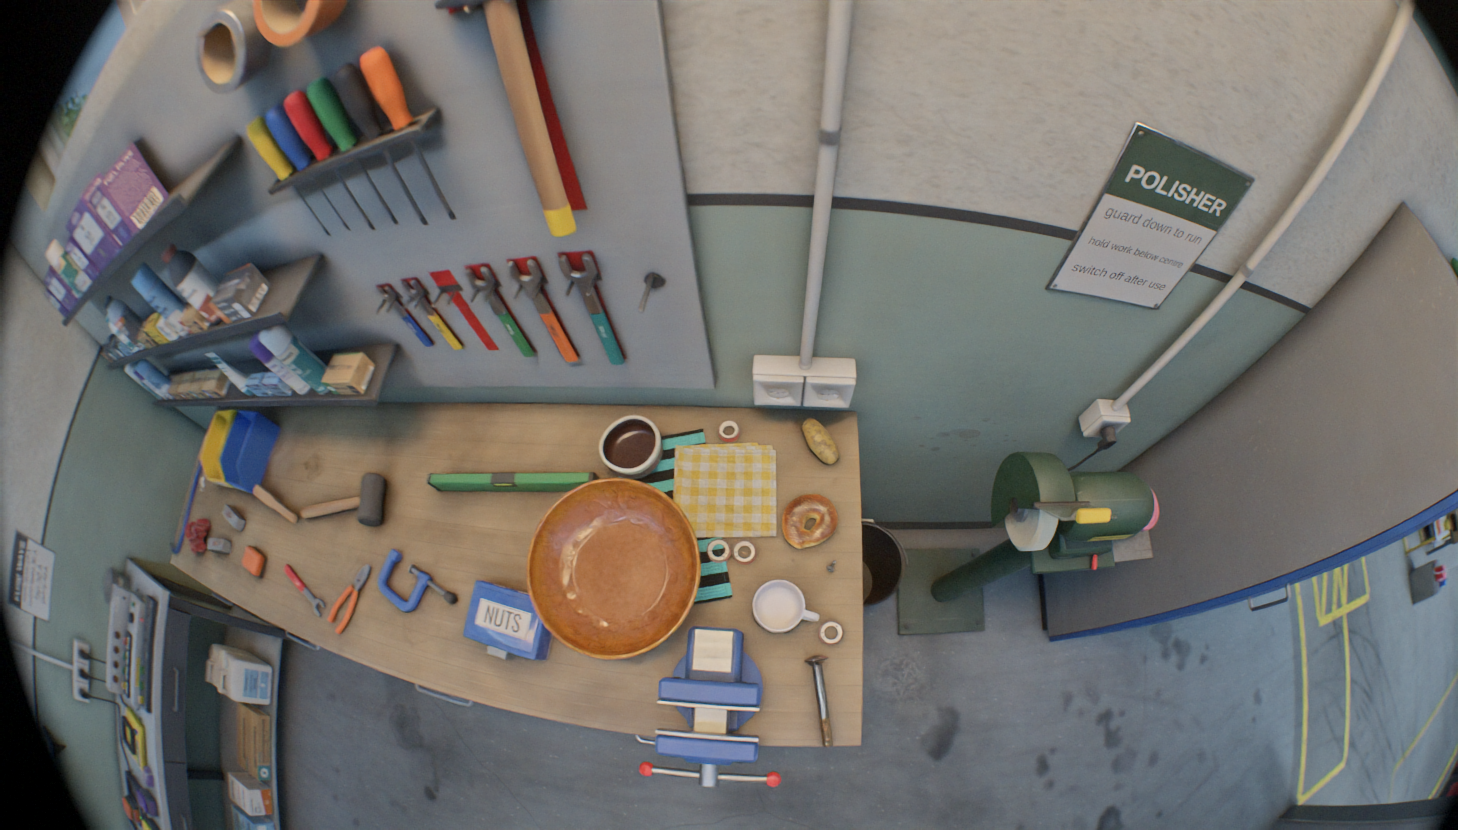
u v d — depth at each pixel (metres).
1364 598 1.395
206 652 1.132
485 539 0.877
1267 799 1.046
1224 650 1.466
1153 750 1.324
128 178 0.192
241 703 1.089
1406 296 0.262
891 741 1.459
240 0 0.135
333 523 0.878
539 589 0.732
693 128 0.457
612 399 0.995
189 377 0.716
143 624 0.625
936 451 1.163
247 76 0.207
